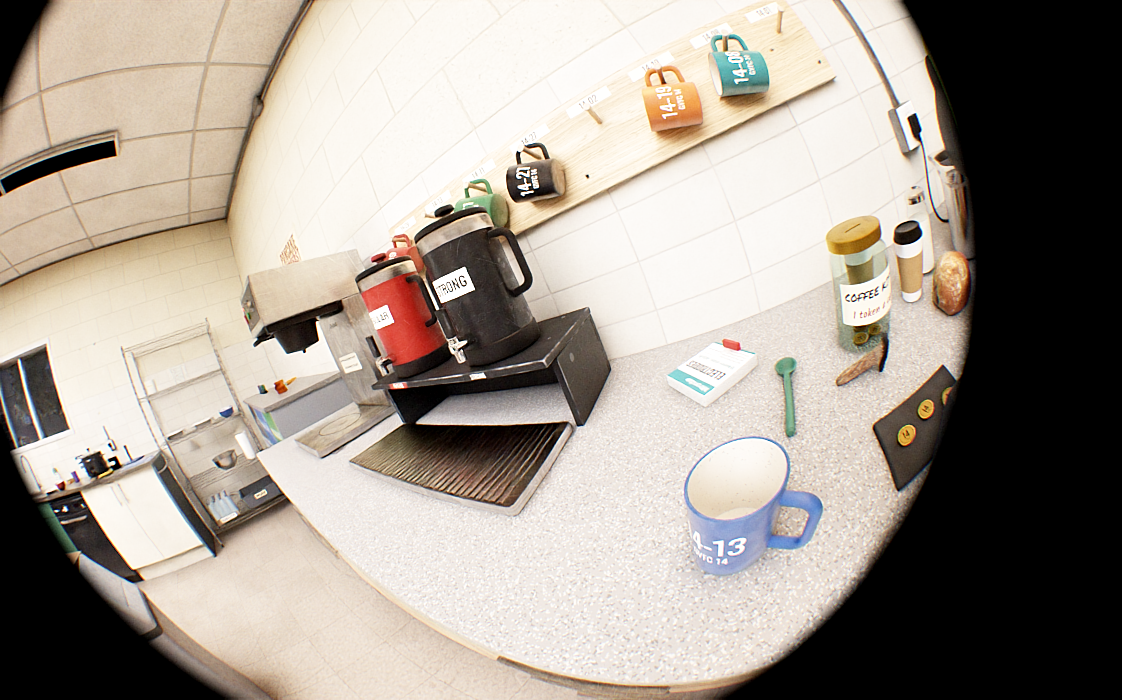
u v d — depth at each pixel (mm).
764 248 420
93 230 1224
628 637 84
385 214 1000
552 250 693
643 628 87
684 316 544
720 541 98
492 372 488
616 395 491
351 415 952
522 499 319
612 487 283
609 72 522
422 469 472
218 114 1464
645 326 599
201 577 694
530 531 267
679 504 203
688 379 378
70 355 896
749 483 141
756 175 403
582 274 663
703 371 372
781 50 276
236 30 994
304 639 464
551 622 131
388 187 967
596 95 532
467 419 677
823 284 335
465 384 846
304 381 1576
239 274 2655
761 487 129
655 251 559
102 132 763
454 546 277
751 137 391
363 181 1037
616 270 617
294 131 1311
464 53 700
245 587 754
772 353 314
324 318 1050
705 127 427
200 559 895
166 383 1716
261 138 1630
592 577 168
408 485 438
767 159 381
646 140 501
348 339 970
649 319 591
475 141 745
